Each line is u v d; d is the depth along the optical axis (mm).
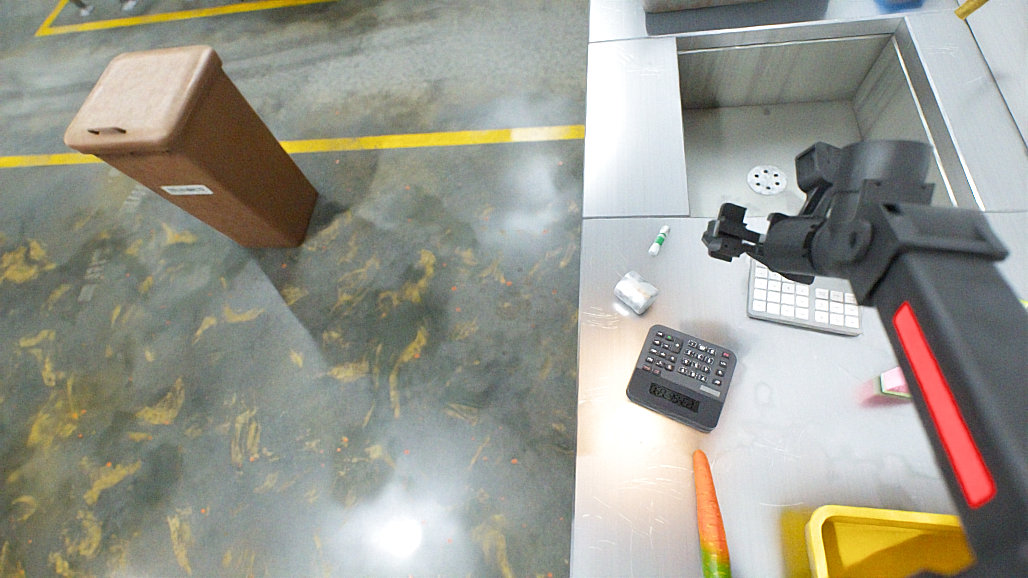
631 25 963
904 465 556
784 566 535
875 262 314
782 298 655
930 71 788
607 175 812
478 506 1431
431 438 1546
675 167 794
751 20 910
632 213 770
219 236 2107
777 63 965
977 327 241
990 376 219
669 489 588
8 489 1741
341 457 1572
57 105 2800
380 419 1605
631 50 932
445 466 1500
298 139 2294
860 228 328
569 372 1561
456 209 1938
